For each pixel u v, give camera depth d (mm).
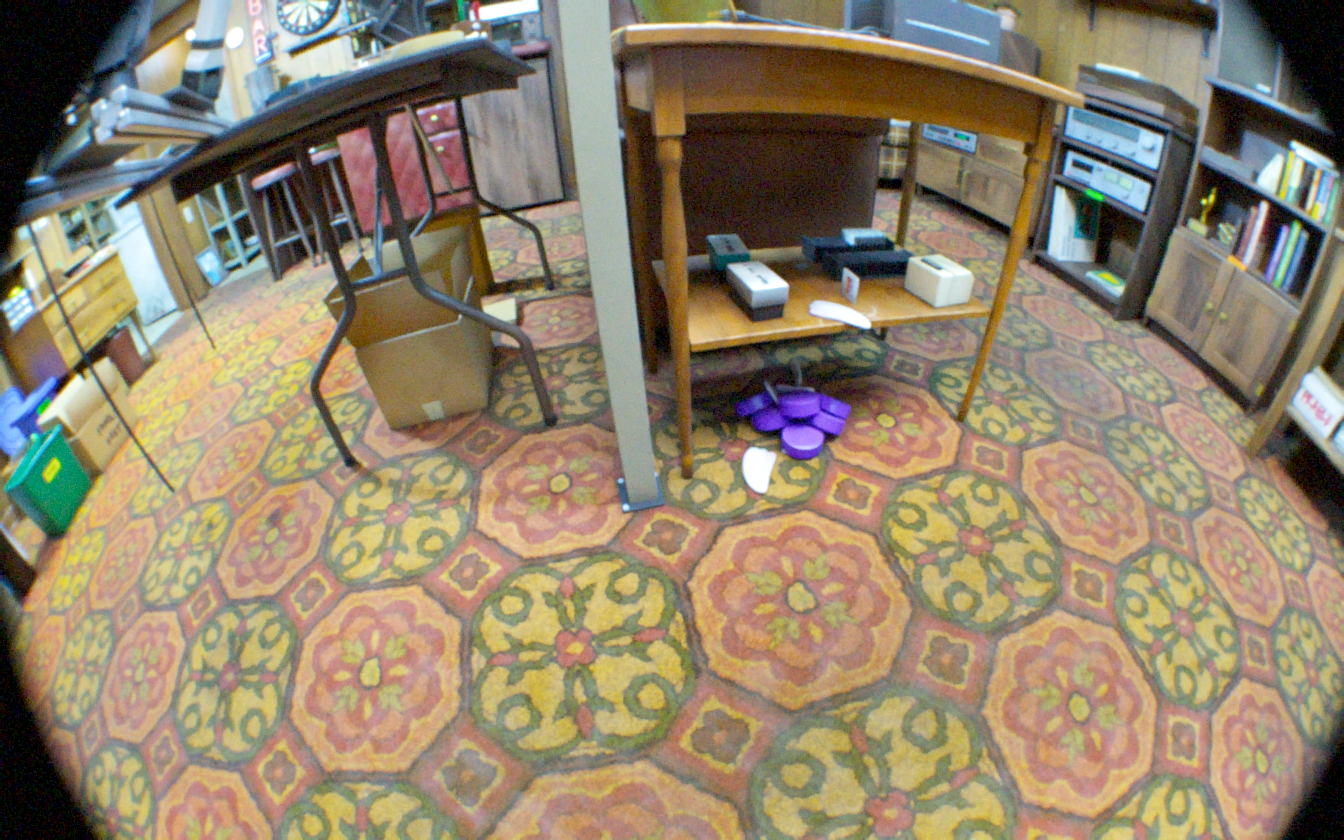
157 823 310
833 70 485
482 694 603
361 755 511
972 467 896
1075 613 632
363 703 572
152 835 289
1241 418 977
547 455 968
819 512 835
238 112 1748
